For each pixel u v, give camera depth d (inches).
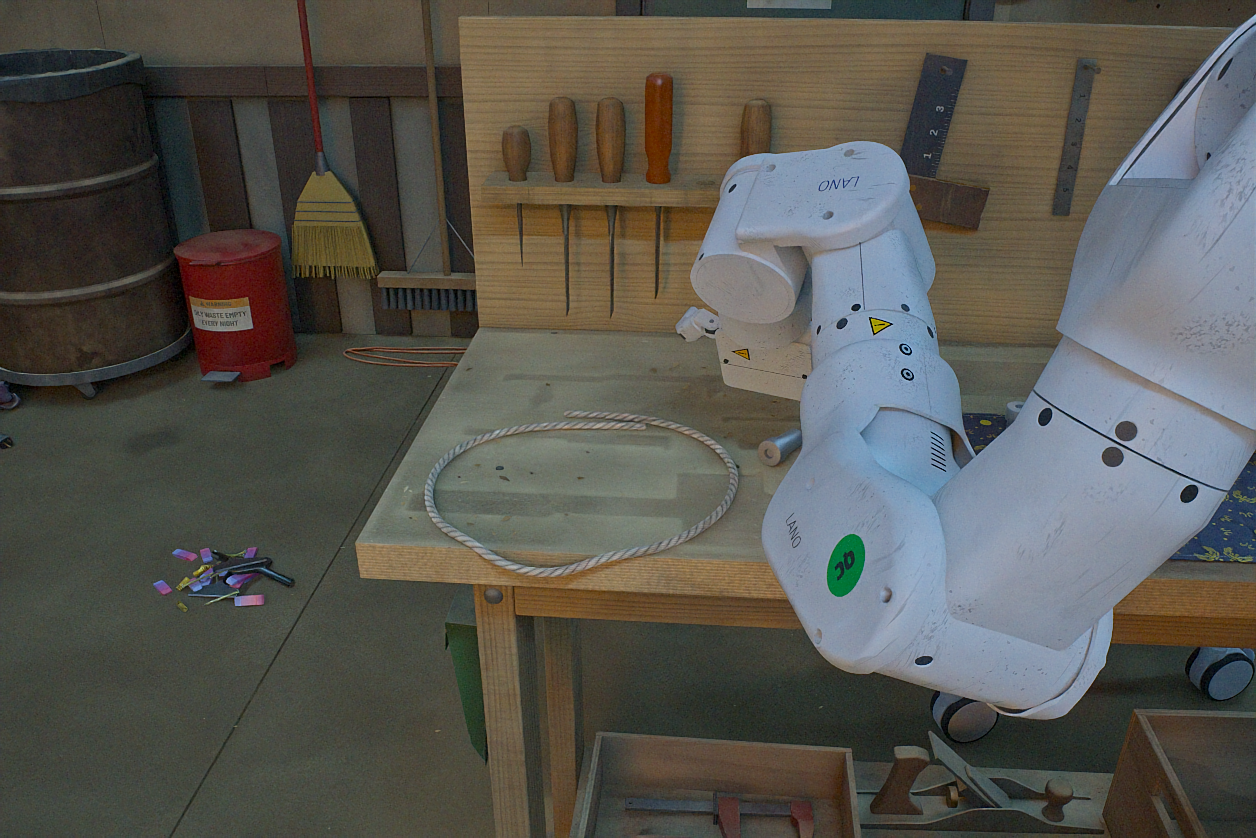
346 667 78.76
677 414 41.60
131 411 118.20
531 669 41.97
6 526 96.31
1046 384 16.59
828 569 19.19
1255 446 15.56
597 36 43.54
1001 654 17.99
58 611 84.73
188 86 124.13
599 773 57.22
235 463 107.25
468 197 128.34
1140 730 52.78
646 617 37.40
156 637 81.83
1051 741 71.55
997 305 47.37
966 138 44.14
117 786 67.84
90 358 116.97
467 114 45.47
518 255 48.22
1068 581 16.70
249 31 122.07
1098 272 16.07
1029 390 43.59
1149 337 14.75
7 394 117.80
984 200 44.55
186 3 121.16
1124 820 54.23
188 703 75.06
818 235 25.15
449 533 33.44
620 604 37.23
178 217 133.45
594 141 45.55
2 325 114.77
